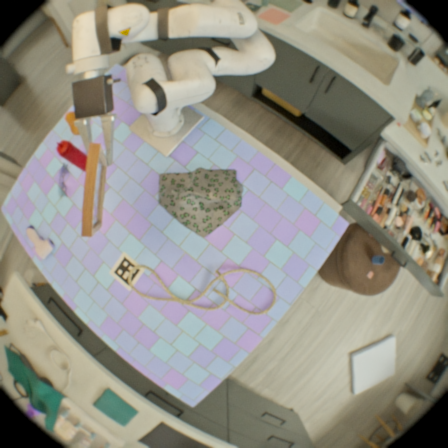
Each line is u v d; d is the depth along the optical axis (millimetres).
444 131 944
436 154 915
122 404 656
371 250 1158
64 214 768
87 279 737
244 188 782
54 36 1971
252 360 1494
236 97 1768
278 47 940
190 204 739
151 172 789
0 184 1229
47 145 809
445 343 1460
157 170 790
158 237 759
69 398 654
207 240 759
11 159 1534
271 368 1484
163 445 631
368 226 955
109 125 443
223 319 724
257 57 548
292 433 991
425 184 959
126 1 1086
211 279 742
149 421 653
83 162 731
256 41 527
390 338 1457
